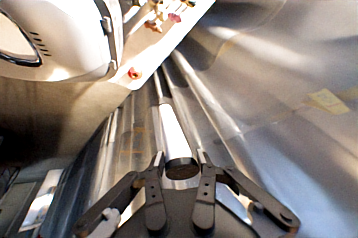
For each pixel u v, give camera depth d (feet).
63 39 0.615
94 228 0.244
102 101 5.105
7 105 4.487
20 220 15.340
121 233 0.220
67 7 0.544
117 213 0.277
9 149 7.605
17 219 15.261
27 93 4.164
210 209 0.228
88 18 0.622
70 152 9.736
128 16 1.231
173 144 0.579
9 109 4.676
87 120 6.161
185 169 0.470
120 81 1.931
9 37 0.586
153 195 0.282
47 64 0.695
